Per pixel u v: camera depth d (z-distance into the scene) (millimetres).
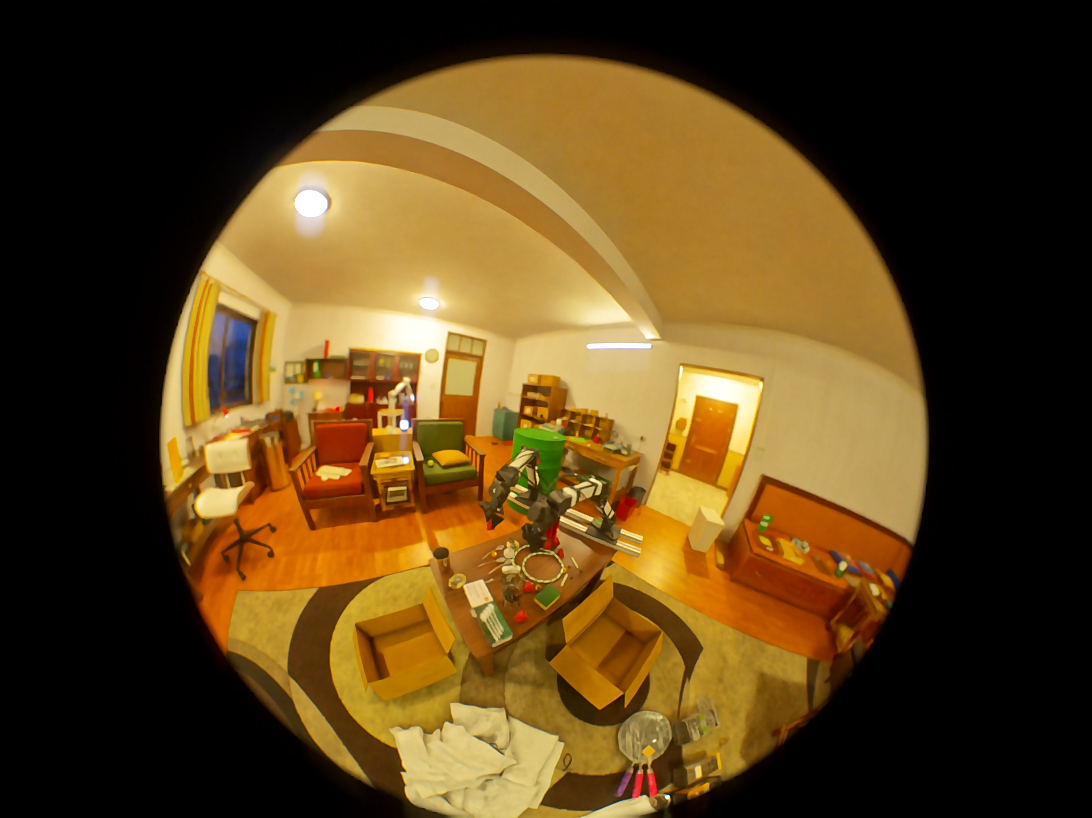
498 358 4617
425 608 642
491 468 3075
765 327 1073
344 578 670
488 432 5071
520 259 1423
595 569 774
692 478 4088
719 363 1671
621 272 1178
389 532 1242
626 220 736
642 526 2016
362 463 1148
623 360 2693
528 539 657
